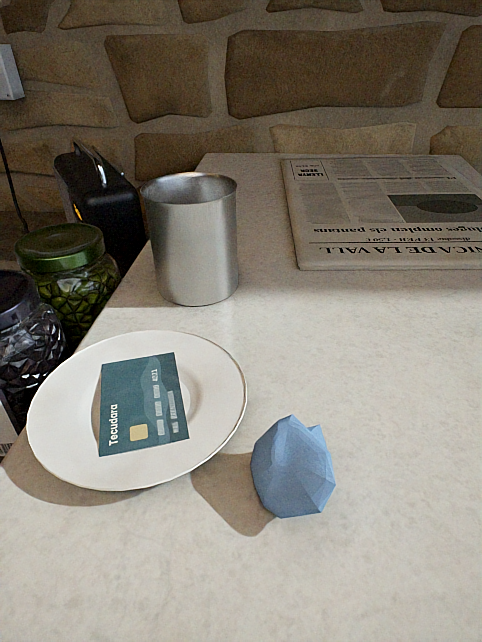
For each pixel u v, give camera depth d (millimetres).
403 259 461
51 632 195
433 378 322
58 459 252
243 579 211
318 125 814
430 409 297
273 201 622
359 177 683
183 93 797
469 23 700
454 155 792
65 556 222
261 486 231
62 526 235
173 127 844
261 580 211
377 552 220
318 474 217
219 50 760
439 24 701
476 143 792
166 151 861
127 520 237
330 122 809
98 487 236
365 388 315
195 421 277
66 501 247
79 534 231
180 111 819
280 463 228
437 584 208
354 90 764
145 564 218
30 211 962
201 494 249
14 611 202
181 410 283
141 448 259
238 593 206
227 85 786
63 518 239
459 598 202
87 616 200
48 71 803
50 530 233
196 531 231
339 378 324
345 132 812
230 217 375
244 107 801
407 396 307
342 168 723
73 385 304
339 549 222
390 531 229
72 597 206
